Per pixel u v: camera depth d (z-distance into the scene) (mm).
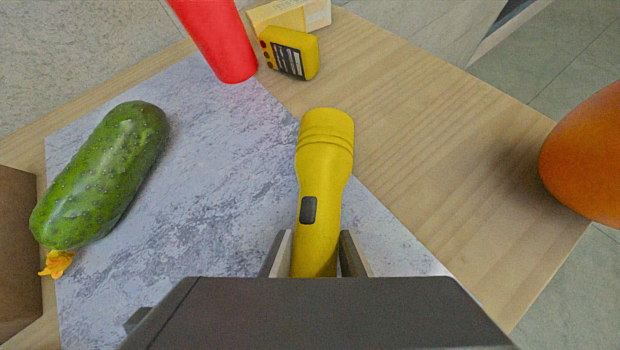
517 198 139
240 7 314
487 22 1035
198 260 142
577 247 866
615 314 752
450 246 131
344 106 192
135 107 156
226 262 139
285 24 230
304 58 185
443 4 662
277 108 197
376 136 173
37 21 203
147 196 170
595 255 845
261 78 222
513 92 1271
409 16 596
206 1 149
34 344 130
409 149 165
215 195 163
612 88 91
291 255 124
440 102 182
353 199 149
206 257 142
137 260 146
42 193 187
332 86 205
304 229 111
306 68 195
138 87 239
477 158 155
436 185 149
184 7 149
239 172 170
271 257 89
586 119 95
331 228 112
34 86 233
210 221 154
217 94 216
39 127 232
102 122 145
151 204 166
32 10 196
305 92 205
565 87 1246
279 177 164
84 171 132
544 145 123
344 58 222
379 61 214
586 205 101
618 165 82
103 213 140
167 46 291
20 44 206
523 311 112
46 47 219
